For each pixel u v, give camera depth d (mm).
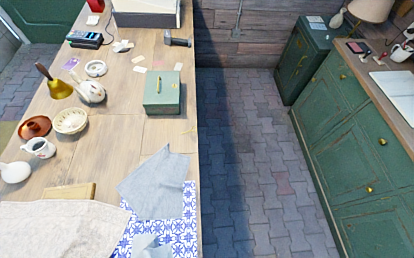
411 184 912
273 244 1409
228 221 1469
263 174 1694
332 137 1421
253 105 2113
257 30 1993
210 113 2011
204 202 1530
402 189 952
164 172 708
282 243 1417
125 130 802
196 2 1713
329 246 1430
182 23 1262
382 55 1180
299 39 1769
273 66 2433
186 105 897
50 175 682
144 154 751
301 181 1689
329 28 1672
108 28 1172
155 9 1108
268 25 1953
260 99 2170
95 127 799
